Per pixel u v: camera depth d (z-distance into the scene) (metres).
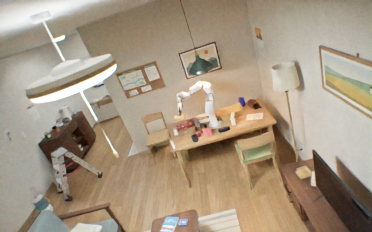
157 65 3.898
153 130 4.439
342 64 1.559
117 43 3.750
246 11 3.598
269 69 3.359
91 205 3.753
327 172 1.821
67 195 3.981
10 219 3.590
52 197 4.303
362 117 1.543
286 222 2.486
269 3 2.591
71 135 5.013
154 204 3.332
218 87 4.105
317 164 1.986
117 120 6.790
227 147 3.970
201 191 3.265
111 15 3.569
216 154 3.893
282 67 2.422
